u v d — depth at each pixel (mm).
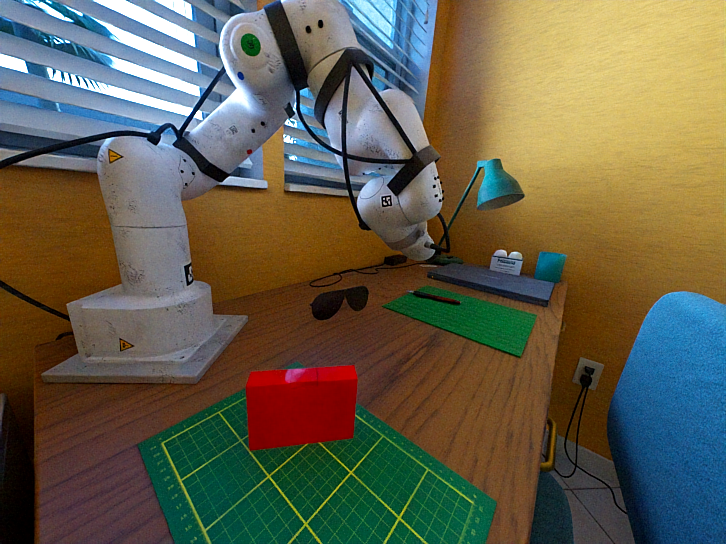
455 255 1252
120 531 183
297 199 724
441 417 298
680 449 258
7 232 369
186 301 350
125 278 332
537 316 610
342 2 841
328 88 312
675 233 806
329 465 233
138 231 316
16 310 390
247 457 235
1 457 294
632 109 820
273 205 672
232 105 405
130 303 332
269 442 242
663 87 776
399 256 1048
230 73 299
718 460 214
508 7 974
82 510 193
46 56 387
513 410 316
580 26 864
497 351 446
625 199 861
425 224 412
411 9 1087
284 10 284
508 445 268
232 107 405
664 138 790
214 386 321
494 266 1032
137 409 281
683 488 243
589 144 894
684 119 761
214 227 574
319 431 250
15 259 379
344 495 210
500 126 1049
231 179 559
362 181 961
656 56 775
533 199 1019
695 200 772
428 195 331
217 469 223
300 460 235
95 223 432
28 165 357
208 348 376
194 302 360
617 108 840
